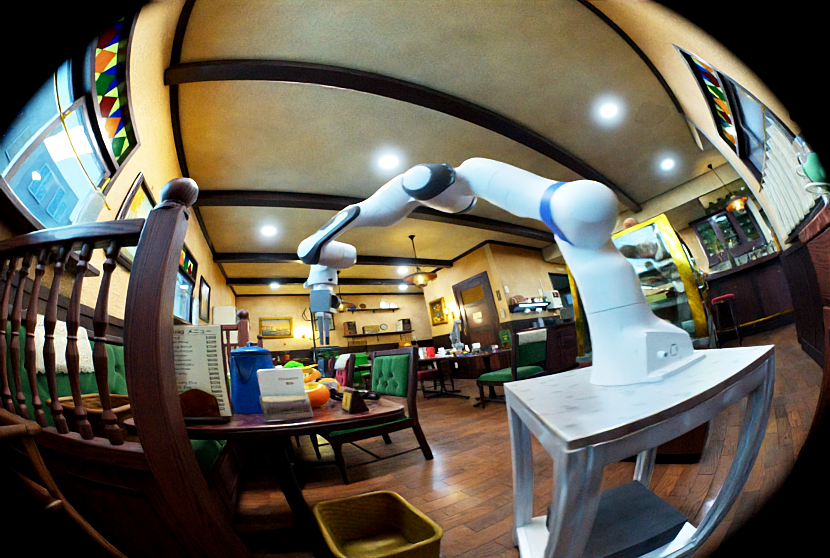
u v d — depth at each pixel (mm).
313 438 1337
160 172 1114
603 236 350
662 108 957
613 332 326
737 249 2009
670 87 630
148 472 201
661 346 279
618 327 320
